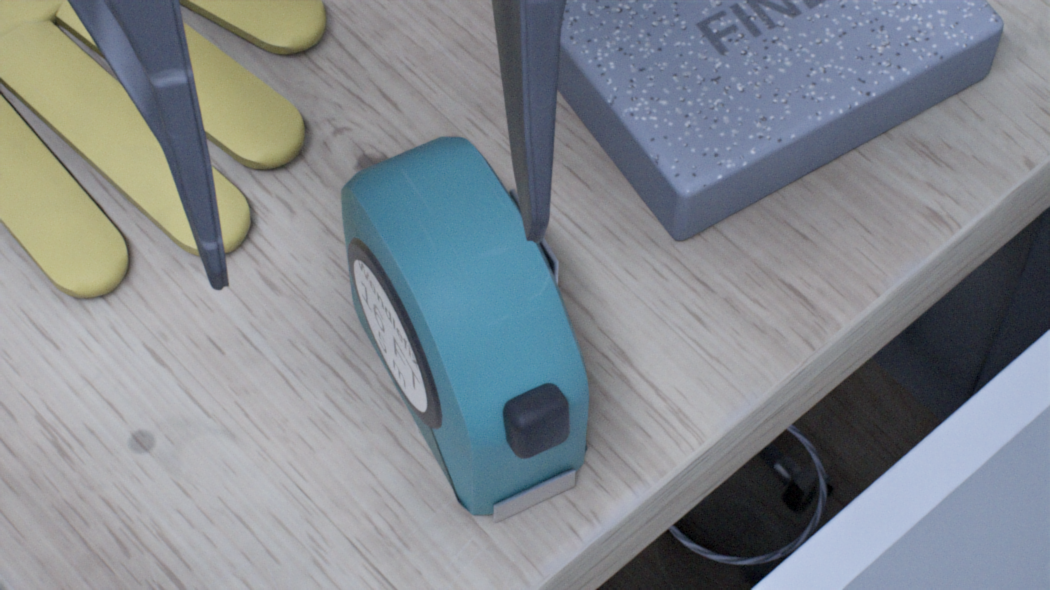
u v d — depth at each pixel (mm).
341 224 618
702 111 607
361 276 562
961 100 640
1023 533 720
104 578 568
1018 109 639
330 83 639
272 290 608
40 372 595
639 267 613
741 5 623
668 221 611
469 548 574
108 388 593
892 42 618
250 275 610
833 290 611
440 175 546
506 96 442
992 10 625
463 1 653
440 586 569
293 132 621
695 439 589
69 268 600
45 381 594
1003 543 710
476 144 631
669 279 611
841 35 619
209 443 586
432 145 554
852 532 621
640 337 603
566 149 630
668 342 602
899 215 622
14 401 591
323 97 637
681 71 613
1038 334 1112
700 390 596
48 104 625
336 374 596
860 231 620
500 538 575
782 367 600
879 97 614
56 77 628
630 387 596
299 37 637
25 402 591
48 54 631
